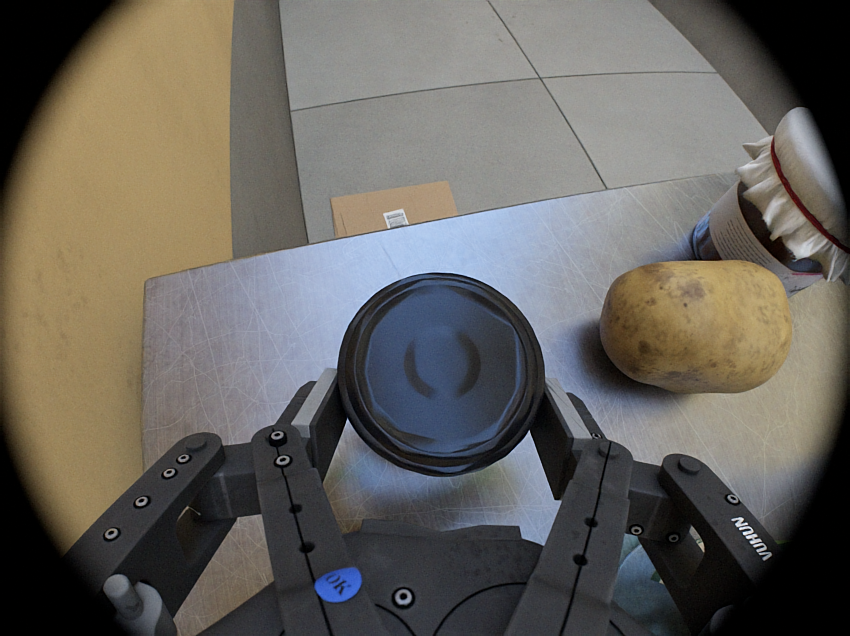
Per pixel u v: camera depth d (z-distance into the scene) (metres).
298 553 0.057
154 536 0.065
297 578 0.053
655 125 1.525
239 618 0.051
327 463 0.114
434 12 1.796
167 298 0.222
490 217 0.252
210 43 0.520
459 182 1.349
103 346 0.203
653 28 1.868
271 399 0.201
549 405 0.115
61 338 0.170
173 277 0.227
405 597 0.056
